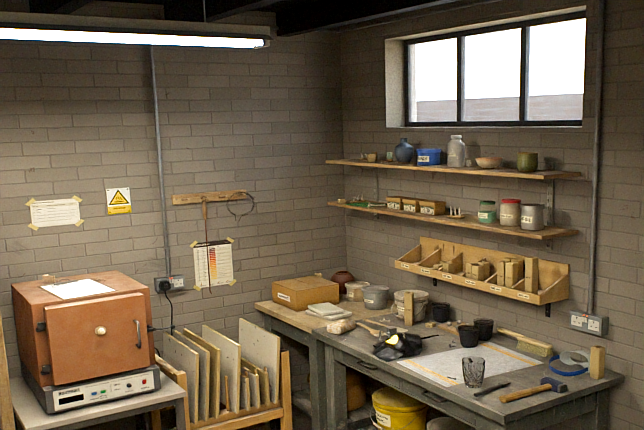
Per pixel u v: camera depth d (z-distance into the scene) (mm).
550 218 2858
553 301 2802
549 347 2883
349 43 3869
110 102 3321
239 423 3410
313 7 3401
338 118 4004
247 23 3630
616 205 2612
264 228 3853
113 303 2859
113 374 2944
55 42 3156
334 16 3265
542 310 2975
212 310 3757
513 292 2864
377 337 3202
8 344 3234
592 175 2652
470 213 3258
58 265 3302
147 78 3397
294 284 3772
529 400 2461
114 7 3269
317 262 4069
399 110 3724
